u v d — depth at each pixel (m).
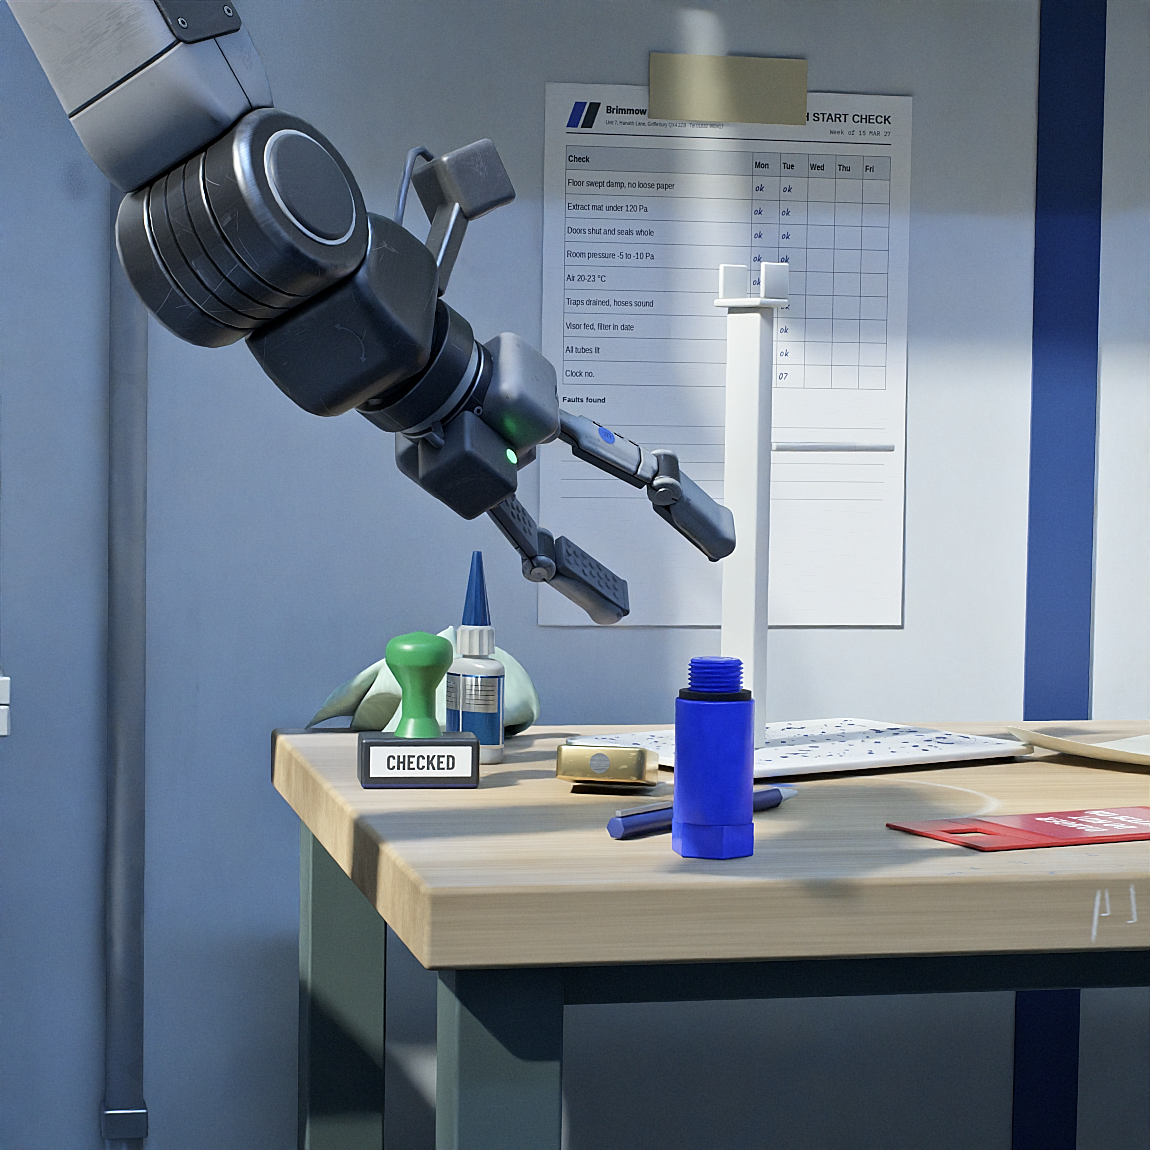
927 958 1.064
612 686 1.578
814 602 1.599
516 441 0.937
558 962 1.003
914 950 1.031
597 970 1.037
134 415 1.488
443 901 0.992
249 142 0.857
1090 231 1.619
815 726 1.438
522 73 1.546
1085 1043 1.652
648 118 1.561
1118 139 1.622
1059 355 1.620
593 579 1.007
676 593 1.581
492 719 1.325
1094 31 1.612
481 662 1.326
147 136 0.868
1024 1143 1.646
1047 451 1.622
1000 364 1.615
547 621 1.567
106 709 1.519
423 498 1.549
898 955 1.030
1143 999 1.658
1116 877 1.046
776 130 1.577
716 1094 1.606
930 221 1.601
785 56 1.577
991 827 1.139
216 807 1.535
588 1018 1.587
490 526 1.558
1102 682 1.640
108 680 1.502
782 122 1.576
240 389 1.524
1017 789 1.269
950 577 1.616
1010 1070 1.643
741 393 1.338
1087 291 1.621
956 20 1.596
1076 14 1.609
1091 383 1.625
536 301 1.555
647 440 1.572
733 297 1.350
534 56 1.547
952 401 1.610
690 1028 1.600
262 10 1.514
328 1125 1.437
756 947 1.018
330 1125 1.437
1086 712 1.637
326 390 0.907
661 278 1.569
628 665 1.579
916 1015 1.629
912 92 1.594
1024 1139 1.646
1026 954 1.072
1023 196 1.611
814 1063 1.617
